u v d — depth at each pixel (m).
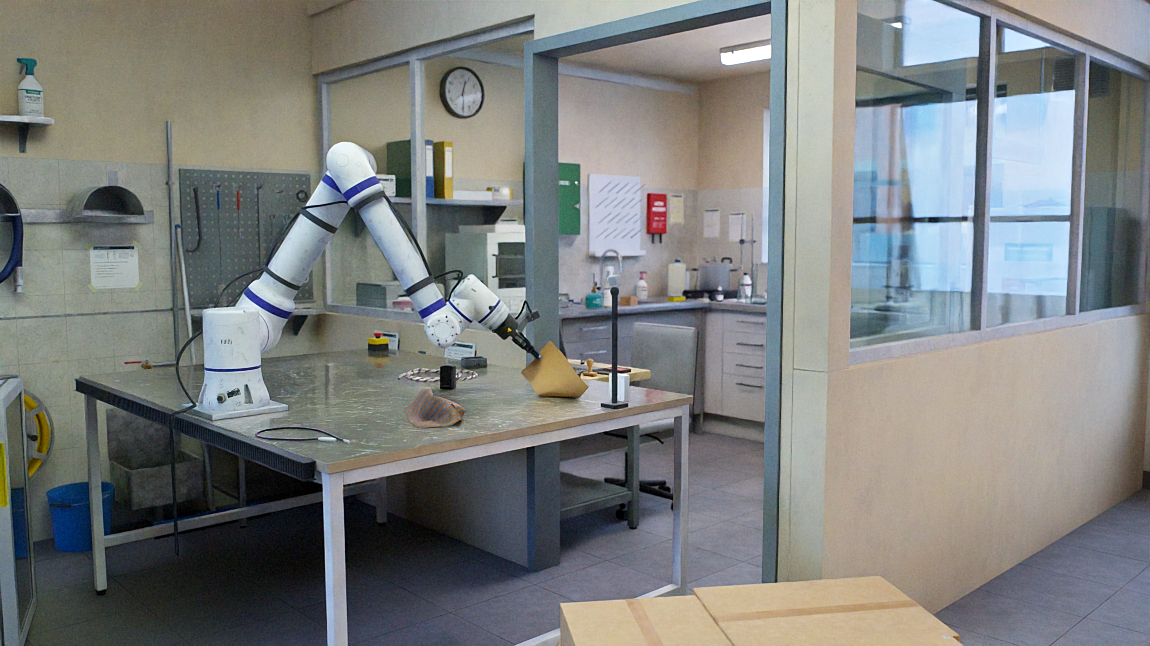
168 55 4.380
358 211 2.752
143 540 4.148
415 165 4.286
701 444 6.081
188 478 4.280
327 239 2.886
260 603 3.435
